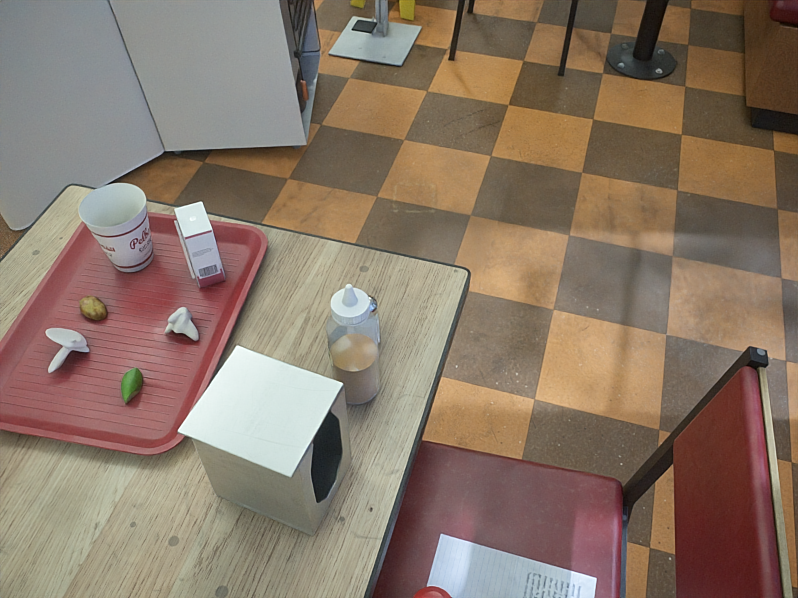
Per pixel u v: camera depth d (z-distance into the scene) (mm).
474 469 1194
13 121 2035
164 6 2054
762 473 784
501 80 2751
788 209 2280
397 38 2929
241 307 1028
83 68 2091
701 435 936
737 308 2019
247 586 795
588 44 2914
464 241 2194
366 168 2419
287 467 701
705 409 945
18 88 1996
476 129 2554
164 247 1129
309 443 718
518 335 1962
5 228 2242
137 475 881
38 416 932
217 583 797
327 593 789
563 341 1948
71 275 1090
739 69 2794
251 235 1127
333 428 843
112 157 2311
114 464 891
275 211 2285
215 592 790
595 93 2693
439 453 1214
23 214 2206
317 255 1120
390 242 2193
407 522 1136
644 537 1597
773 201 2305
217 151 2481
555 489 1171
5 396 952
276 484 759
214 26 2098
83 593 790
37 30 1948
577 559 1097
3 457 898
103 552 820
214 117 2337
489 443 1750
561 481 1180
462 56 2860
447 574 1083
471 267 2125
